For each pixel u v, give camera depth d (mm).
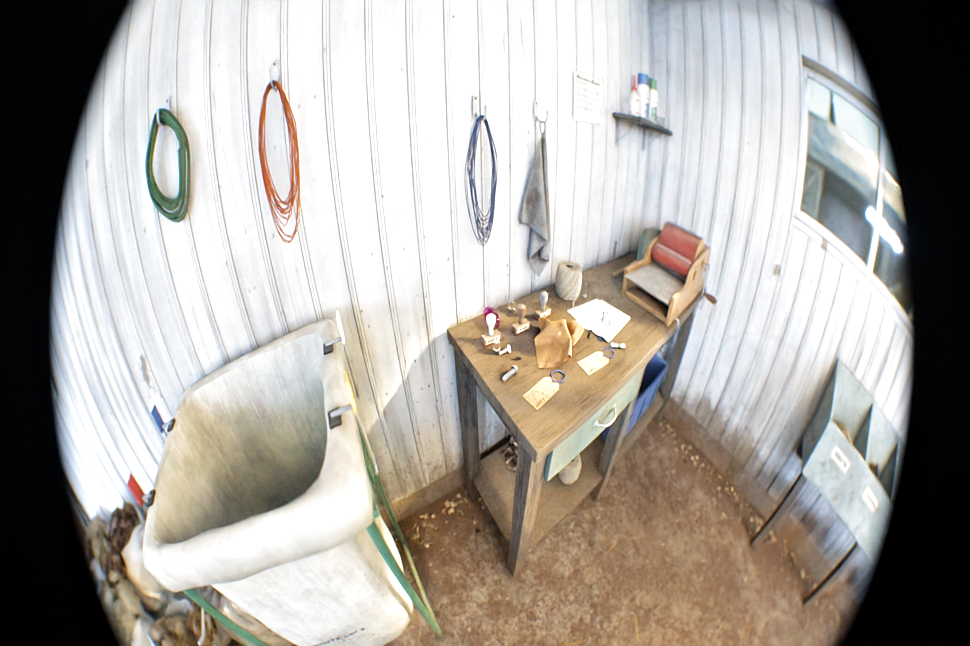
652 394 1397
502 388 756
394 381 969
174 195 342
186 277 434
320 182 611
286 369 593
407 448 1117
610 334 911
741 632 521
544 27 748
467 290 1004
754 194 798
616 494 1303
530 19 713
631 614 839
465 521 1277
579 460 1176
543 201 954
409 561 1021
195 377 519
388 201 740
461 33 640
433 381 1066
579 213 1178
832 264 429
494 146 809
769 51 424
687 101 981
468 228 916
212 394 472
